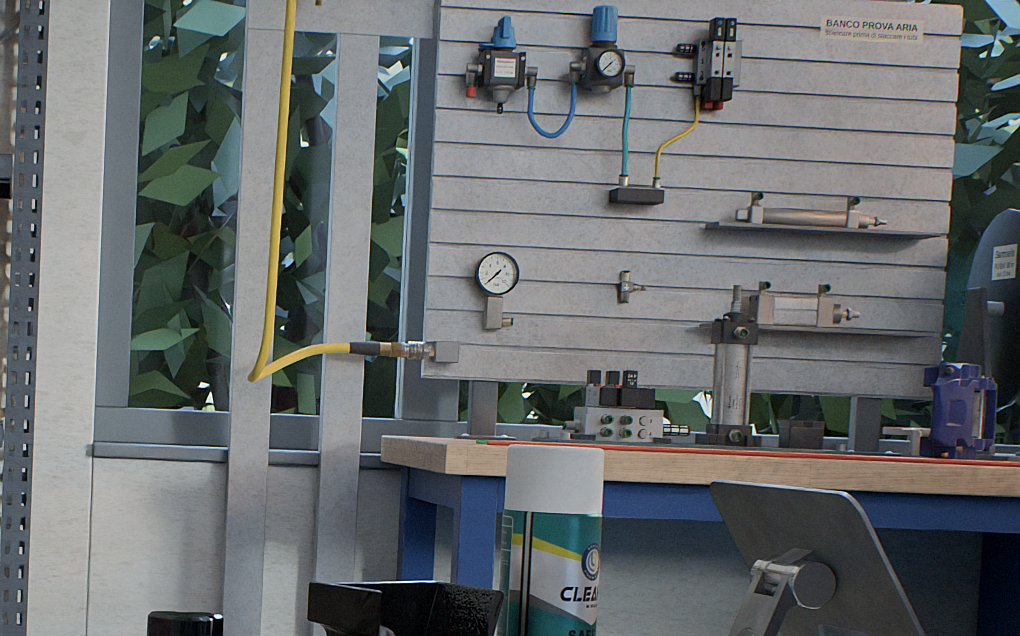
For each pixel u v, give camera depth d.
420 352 3.813
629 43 3.831
